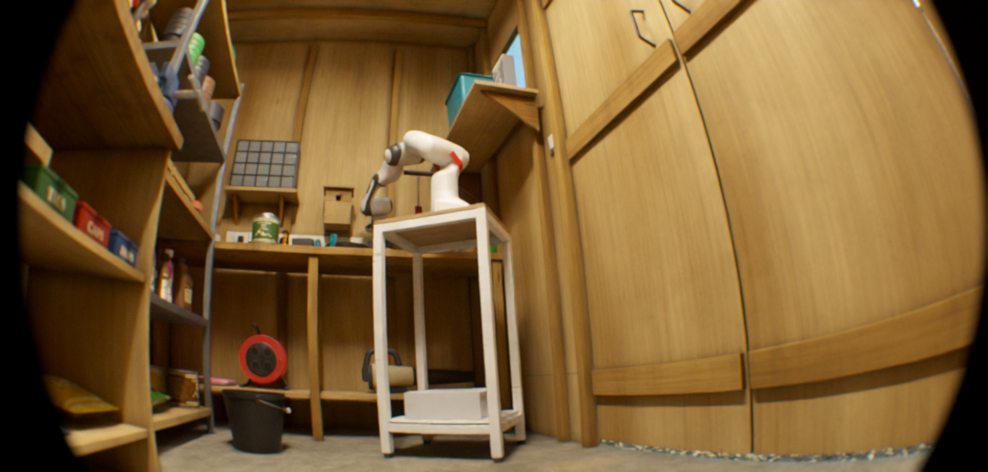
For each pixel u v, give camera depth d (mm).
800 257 781
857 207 642
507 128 2278
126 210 814
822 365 673
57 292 656
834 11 637
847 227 665
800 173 785
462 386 2469
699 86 1089
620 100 1423
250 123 2489
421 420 1459
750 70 908
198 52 1329
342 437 1845
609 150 1519
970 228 377
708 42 1040
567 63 1824
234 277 2195
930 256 467
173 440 1135
